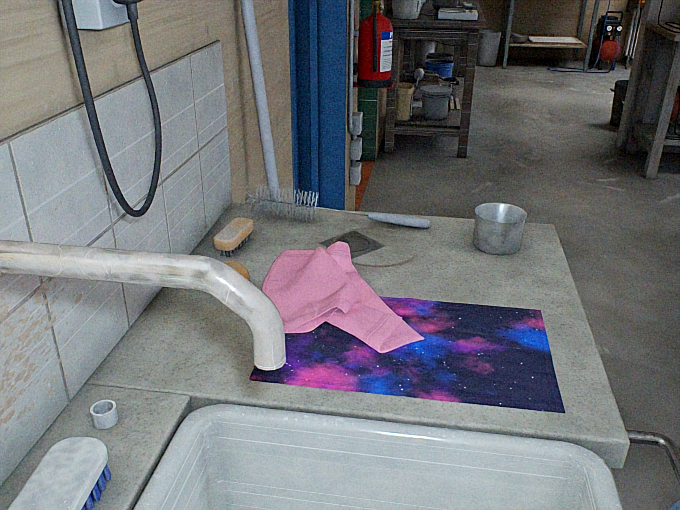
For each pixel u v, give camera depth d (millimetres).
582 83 6429
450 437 669
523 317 873
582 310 893
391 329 835
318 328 843
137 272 350
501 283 959
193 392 728
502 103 5652
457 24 3880
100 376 752
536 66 7224
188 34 978
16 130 595
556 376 759
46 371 659
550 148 4486
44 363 655
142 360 781
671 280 2794
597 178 3946
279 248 1059
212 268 346
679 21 3947
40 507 530
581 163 4200
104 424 671
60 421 683
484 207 1081
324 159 2795
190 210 1020
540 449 656
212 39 1081
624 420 1989
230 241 1008
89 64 710
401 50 6027
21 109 600
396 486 703
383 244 1075
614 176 3981
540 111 5411
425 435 672
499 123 5061
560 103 5670
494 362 781
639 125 4220
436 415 697
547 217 3400
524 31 7536
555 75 6778
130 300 836
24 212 606
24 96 603
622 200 3625
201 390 731
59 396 687
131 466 627
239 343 815
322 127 2732
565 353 801
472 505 699
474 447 663
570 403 716
